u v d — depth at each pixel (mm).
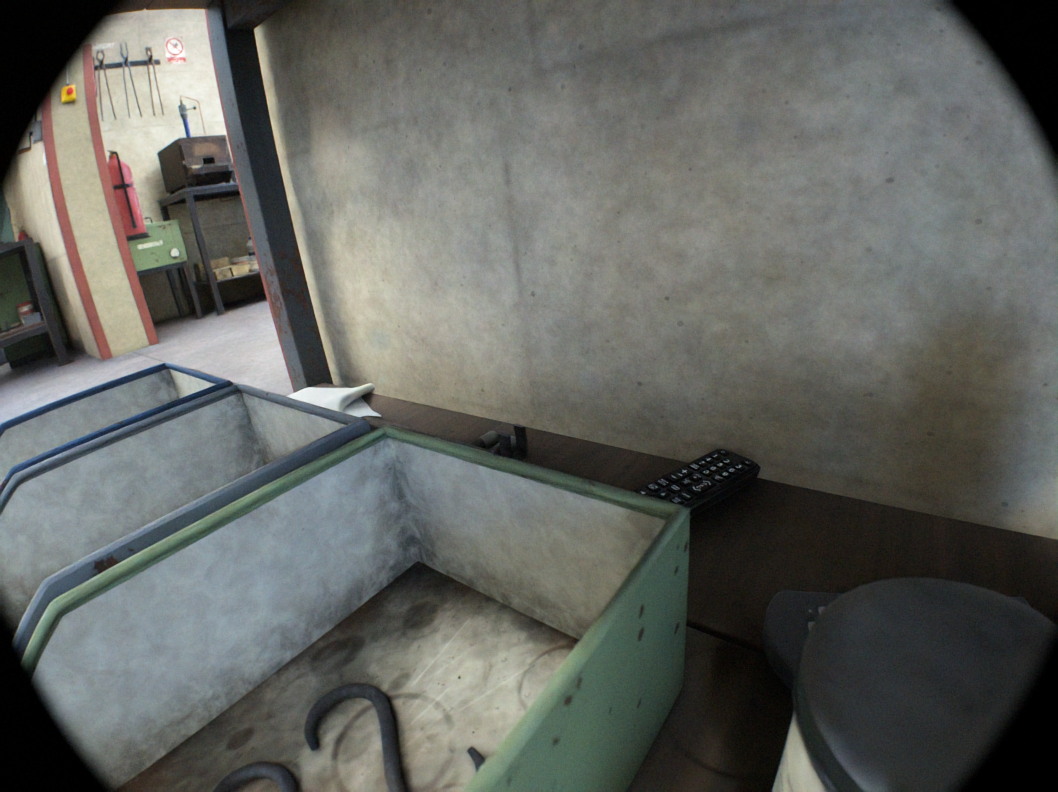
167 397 629
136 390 597
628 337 534
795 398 453
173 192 3202
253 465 508
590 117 468
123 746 223
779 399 462
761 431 484
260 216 740
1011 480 363
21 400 1884
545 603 311
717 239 443
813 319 419
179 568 246
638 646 196
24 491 342
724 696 260
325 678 293
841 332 409
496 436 566
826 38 335
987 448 368
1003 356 340
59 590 215
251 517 277
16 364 2683
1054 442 333
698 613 316
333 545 325
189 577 251
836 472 454
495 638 312
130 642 227
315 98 687
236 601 274
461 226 614
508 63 495
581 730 163
